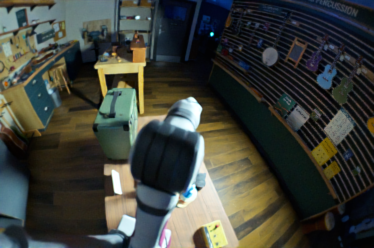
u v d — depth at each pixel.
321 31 0.710
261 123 1.938
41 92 1.159
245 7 1.576
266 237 1.025
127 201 0.532
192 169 0.106
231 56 2.227
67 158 1.215
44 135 1.280
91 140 1.497
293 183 1.390
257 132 2.036
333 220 0.682
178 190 0.107
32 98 0.953
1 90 0.487
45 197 0.783
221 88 2.852
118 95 0.623
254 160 1.841
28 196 0.651
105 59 1.365
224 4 4.611
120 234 0.297
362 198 0.901
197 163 0.107
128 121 0.517
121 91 0.639
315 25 0.747
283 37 1.244
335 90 0.739
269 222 1.165
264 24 1.447
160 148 0.104
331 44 0.653
